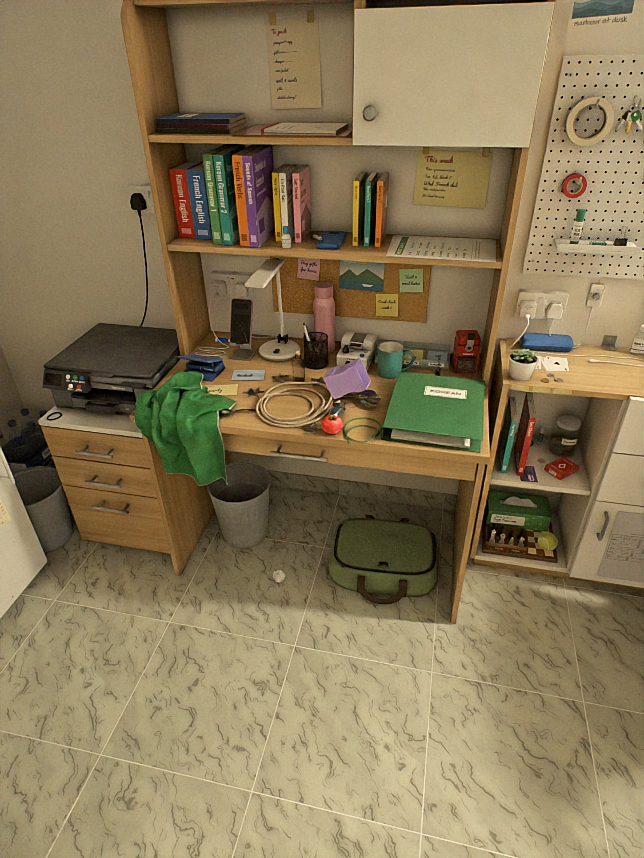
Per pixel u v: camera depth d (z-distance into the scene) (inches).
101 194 76.70
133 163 73.36
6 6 66.45
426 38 50.82
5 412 98.43
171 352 76.50
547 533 80.39
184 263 73.56
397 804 58.09
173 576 83.21
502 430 77.90
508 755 61.82
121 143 72.28
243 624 76.16
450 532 89.51
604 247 62.22
